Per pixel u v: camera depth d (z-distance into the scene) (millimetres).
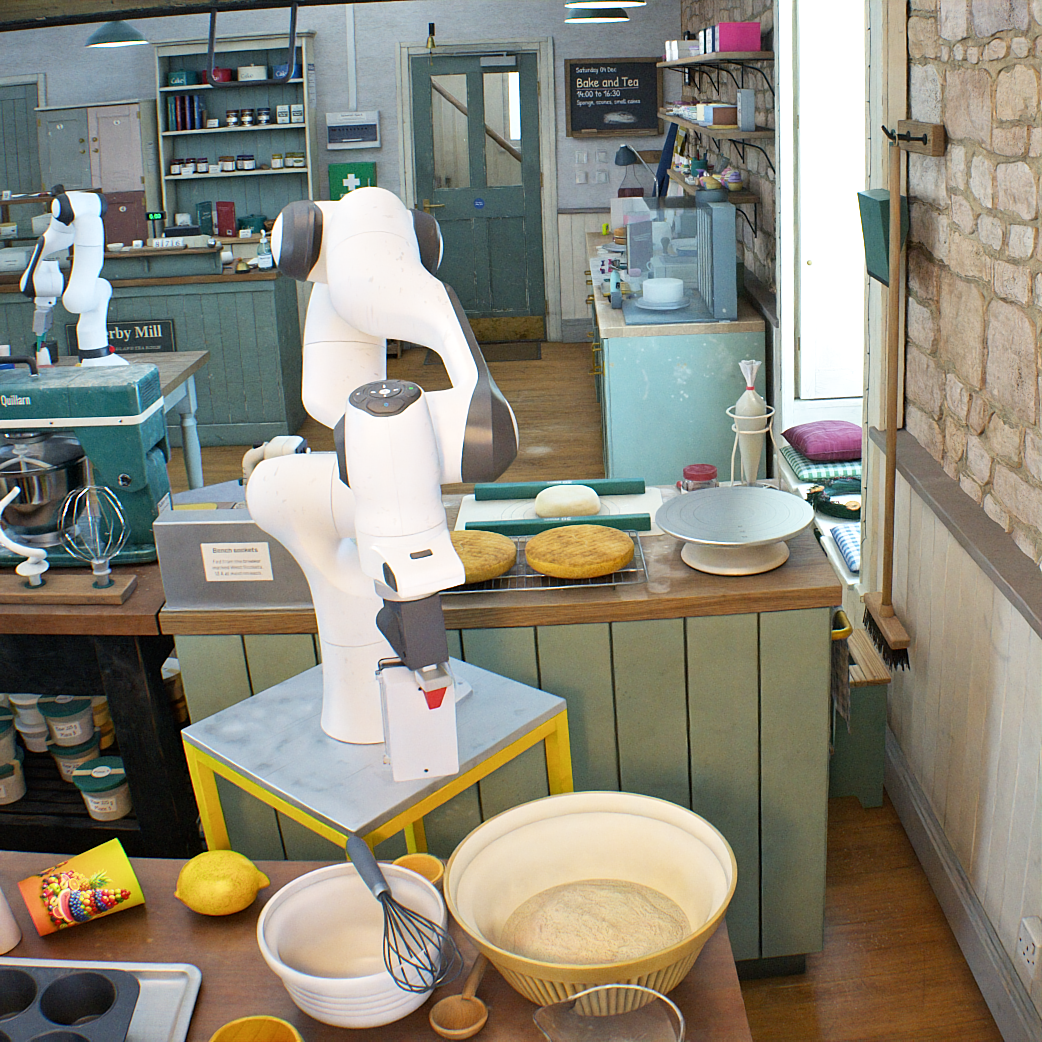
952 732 2444
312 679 1642
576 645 1992
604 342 4434
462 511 2391
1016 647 2064
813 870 2160
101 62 7441
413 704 1114
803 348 4237
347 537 1461
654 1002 1045
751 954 2185
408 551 1057
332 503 1421
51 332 5652
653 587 2035
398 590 1028
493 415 1159
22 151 7472
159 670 2001
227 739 1463
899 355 2906
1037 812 1954
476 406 1160
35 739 2193
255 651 1915
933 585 2569
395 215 1337
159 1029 949
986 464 2371
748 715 2066
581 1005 974
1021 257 2146
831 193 4143
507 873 1128
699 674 2036
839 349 4262
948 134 2517
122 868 1104
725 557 2105
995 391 2302
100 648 1901
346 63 7707
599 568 2021
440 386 7103
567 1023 1013
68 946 1048
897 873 2601
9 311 5595
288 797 1348
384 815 1322
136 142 7089
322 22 7626
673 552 2189
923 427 2780
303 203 1412
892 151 2542
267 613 1901
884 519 2723
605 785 2057
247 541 1891
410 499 1061
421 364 7663
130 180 7134
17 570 1884
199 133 7563
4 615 1832
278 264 1409
